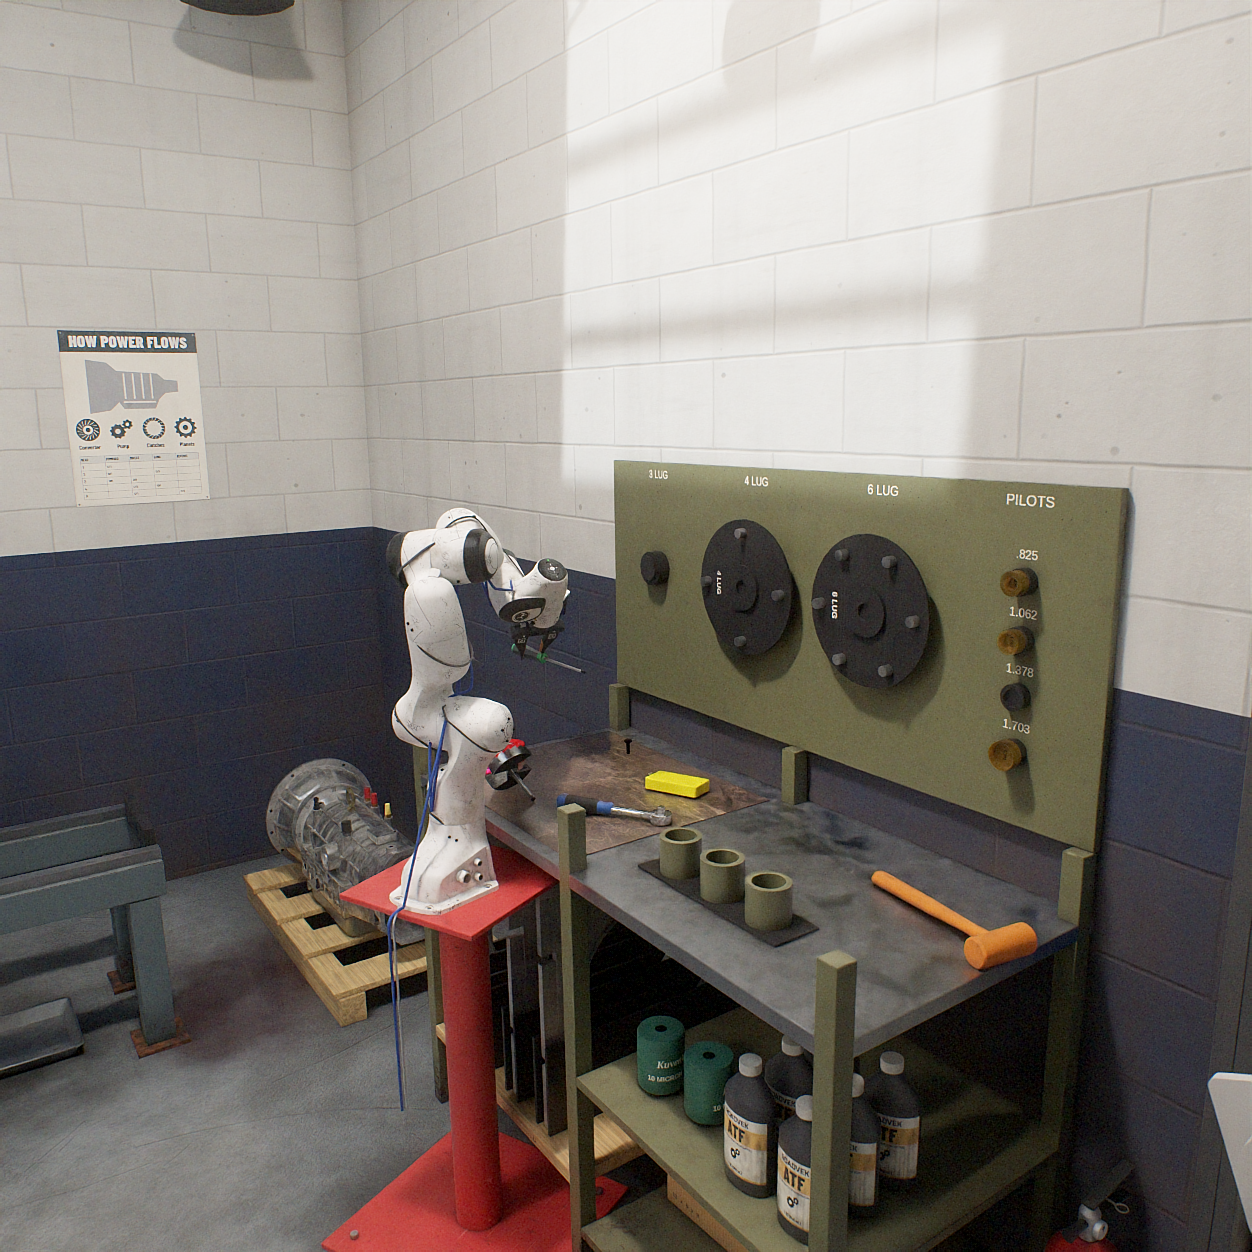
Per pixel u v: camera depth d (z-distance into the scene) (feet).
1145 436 5.133
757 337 7.334
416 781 8.247
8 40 10.728
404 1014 10.088
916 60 5.941
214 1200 7.670
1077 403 5.409
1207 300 4.801
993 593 5.906
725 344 7.622
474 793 6.686
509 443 10.495
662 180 7.973
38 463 11.526
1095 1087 5.831
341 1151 8.191
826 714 7.146
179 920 12.026
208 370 12.402
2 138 10.843
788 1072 5.704
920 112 5.967
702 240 7.682
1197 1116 5.343
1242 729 4.922
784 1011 4.868
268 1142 8.298
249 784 13.473
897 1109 5.500
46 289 11.303
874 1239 5.283
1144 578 5.232
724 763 8.269
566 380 9.466
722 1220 5.469
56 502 11.691
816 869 6.371
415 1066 9.273
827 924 5.687
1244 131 4.568
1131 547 5.268
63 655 11.976
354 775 12.411
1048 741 5.731
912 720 6.520
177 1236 7.323
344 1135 8.377
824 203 6.660
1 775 11.792
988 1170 5.750
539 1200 7.592
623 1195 7.655
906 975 5.158
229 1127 8.478
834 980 4.512
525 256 9.781
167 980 9.539
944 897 5.974
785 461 7.264
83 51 11.134
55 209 11.229
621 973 8.205
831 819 7.143
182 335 12.167
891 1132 5.537
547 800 7.556
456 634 6.376
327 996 10.140
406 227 11.854
